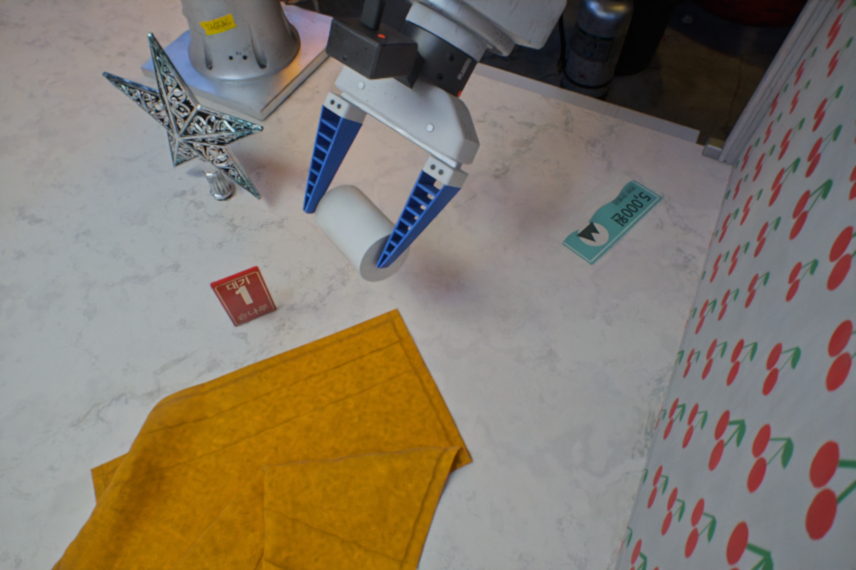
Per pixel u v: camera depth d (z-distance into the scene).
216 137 0.560
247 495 0.468
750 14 2.408
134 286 0.598
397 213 0.654
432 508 0.471
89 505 0.475
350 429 0.509
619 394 0.530
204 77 0.769
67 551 0.445
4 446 0.503
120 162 0.701
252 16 0.717
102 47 0.835
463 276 0.605
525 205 0.661
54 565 0.446
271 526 0.444
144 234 0.637
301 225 0.644
